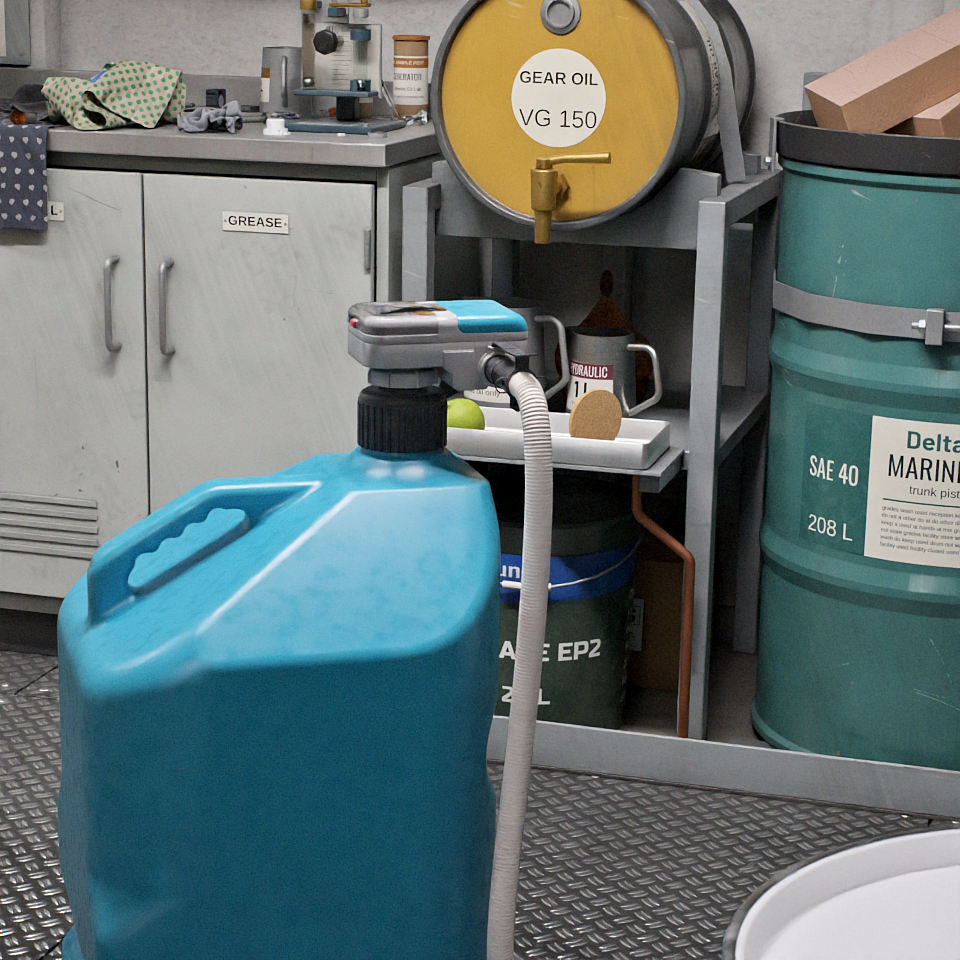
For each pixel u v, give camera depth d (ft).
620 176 10.147
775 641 10.616
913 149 9.446
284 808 6.781
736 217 10.431
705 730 10.857
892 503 9.885
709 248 10.191
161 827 6.708
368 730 6.799
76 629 7.218
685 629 10.463
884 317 9.705
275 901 6.849
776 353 10.395
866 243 9.722
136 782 6.692
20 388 11.517
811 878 3.871
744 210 10.632
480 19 10.169
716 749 10.234
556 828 9.828
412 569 6.936
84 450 11.491
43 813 9.894
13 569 11.787
